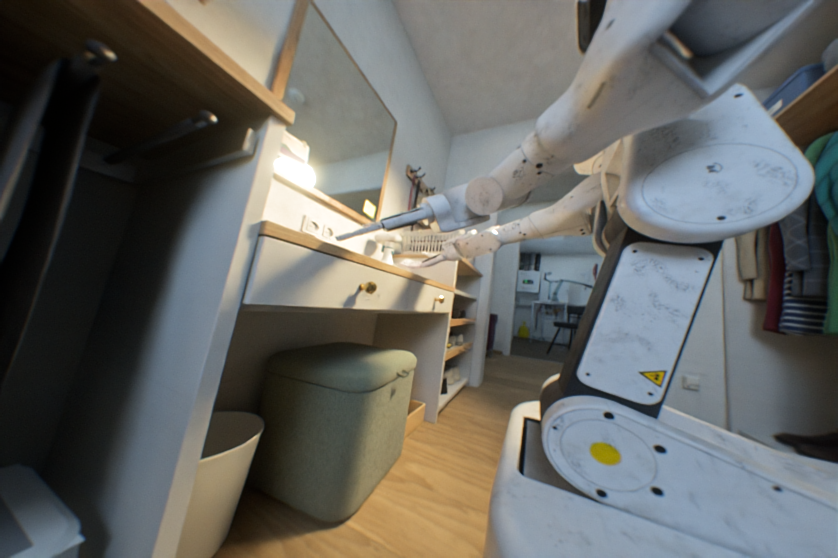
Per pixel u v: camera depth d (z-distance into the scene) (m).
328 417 0.567
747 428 1.072
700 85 0.213
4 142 0.230
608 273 0.359
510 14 1.182
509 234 0.649
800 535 0.216
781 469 0.320
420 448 0.849
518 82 1.524
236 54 0.614
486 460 0.814
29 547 0.237
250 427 0.570
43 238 0.238
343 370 0.586
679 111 0.233
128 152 0.363
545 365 2.505
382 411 0.634
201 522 0.419
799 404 1.027
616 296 0.337
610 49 0.203
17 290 0.233
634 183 0.309
